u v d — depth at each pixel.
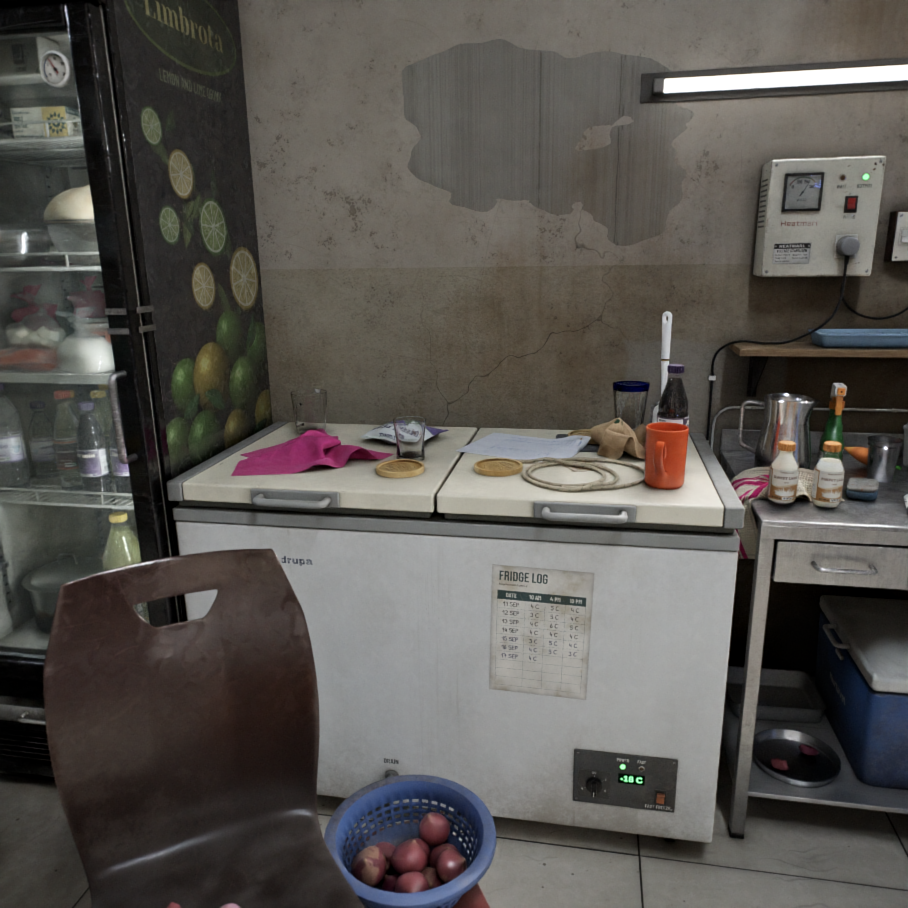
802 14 1.776
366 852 1.343
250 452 1.878
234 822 1.241
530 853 1.727
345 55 1.991
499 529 1.539
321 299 2.180
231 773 1.251
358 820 1.445
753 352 1.836
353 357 2.209
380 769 1.757
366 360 2.204
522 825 1.811
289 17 1.992
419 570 1.600
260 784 1.264
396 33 1.953
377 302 2.152
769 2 1.782
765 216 1.813
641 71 1.868
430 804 1.495
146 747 1.190
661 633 1.536
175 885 1.154
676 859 1.704
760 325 1.976
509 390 2.148
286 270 2.177
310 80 2.024
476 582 1.583
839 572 1.502
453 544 1.570
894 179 1.831
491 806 1.727
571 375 2.103
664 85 1.844
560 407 2.133
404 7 1.933
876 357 1.944
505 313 2.092
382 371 2.204
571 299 2.049
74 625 1.124
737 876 1.655
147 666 1.182
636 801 1.647
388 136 2.025
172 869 1.175
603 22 1.858
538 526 1.527
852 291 1.914
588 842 1.756
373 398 2.231
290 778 1.276
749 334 1.987
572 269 2.027
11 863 1.725
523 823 1.817
